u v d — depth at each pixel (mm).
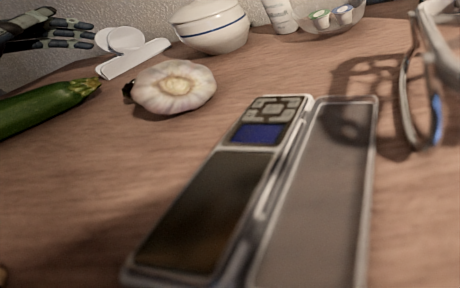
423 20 124
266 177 111
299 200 112
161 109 169
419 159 121
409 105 159
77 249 107
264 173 114
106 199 130
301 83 206
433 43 99
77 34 286
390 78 191
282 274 88
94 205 128
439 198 103
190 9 255
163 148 160
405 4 364
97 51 398
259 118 151
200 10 256
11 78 407
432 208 100
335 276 85
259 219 97
